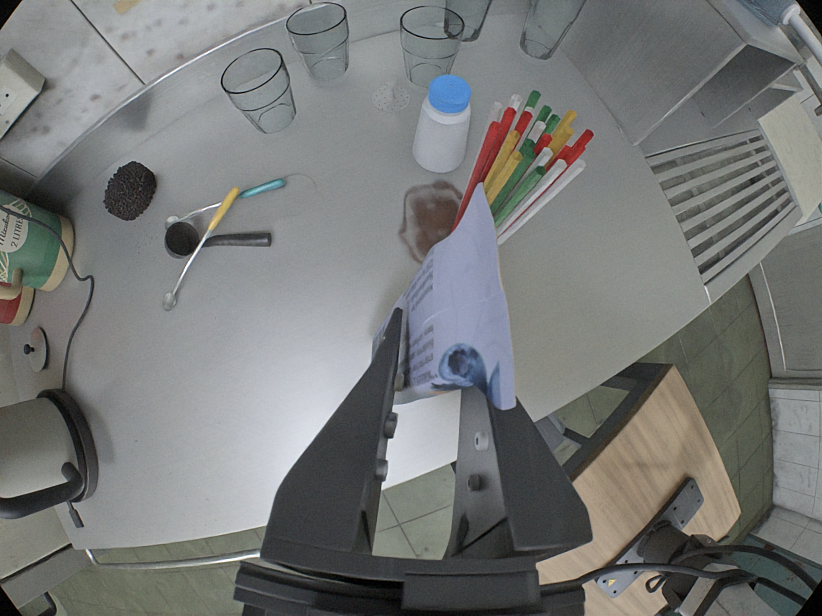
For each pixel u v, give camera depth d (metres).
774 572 0.655
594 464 0.318
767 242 0.361
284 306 0.330
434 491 1.121
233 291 0.330
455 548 0.100
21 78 0.120
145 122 0.325
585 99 0.373
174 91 0.310
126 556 1.007
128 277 0.329
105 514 0.287
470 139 0.357
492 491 0.073
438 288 0.092
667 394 0.329
